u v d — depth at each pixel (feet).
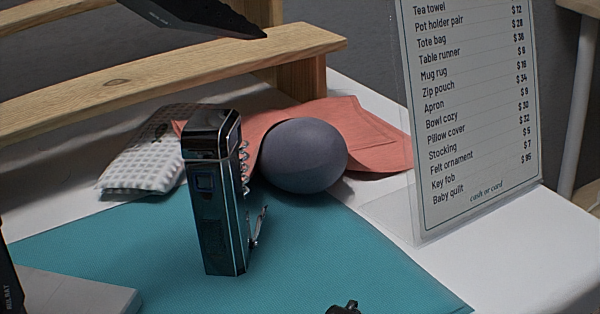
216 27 1.047
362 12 3.134
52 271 1.289
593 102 4.796
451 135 1.351
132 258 1.338
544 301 1.219
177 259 1.337
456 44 1.295
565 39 4.210
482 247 1.380
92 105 1.523
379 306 1.204
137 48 2.536
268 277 1.285
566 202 1.541
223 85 2.270
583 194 4.759
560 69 4.330
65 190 1.617
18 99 1.603
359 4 3.099
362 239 1.399
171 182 1.561
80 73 2.427
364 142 1.817
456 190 1.404
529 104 1.500
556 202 1.542
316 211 1.498
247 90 2.216
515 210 1.510
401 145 1.807
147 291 1.240
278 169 1.465
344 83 2.258
